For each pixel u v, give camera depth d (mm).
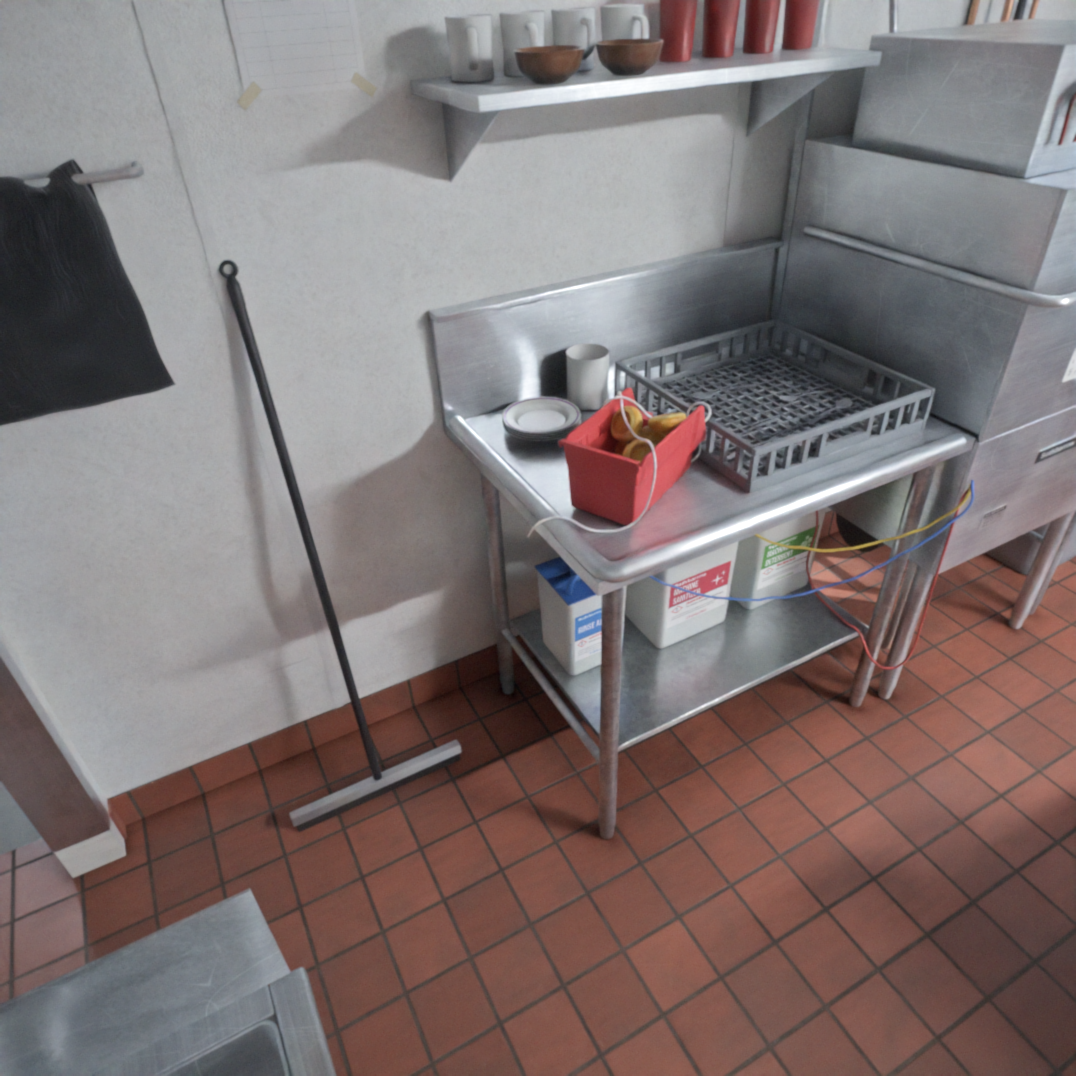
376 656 2122
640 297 1899
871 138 1753
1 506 1469
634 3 1555
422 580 2062
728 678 1940
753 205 1952
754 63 1437
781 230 2037
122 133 1267
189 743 1969
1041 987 1604
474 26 1306
